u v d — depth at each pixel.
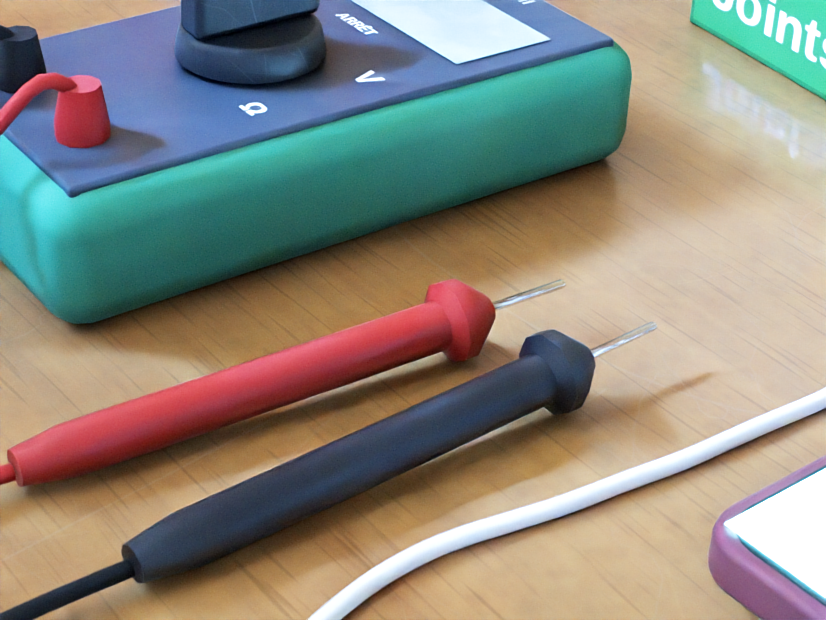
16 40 0.365
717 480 0.325
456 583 0.298
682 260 0.389
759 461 0.331
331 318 0.362
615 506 0.317
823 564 0.292
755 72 0.471
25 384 0.337
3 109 0.341
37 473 0.307
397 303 0.368
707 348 0.361
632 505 0.318
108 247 0.342
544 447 0.331
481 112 0.387
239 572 0.297
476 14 0.414
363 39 0.400
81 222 0.338
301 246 0.374
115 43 0.392
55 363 0.343
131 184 0.344
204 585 0.294
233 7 0.375
